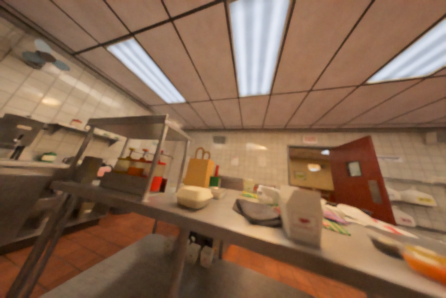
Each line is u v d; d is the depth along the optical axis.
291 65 1.399
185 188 0.474
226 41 1.240
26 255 1.092
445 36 1.046
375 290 0.218
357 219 0.575
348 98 1.787
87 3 1.117
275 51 1.280
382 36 1.067
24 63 1.381
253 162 3.005
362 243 0.347
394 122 2.224
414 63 1.257
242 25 1.103
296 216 0.311
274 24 1.069
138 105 2.639
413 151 2.220
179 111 2.861
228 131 3.492
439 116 1.949
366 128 2.528
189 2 1.001
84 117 1.834
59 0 1.133
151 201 0.461
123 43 1.429
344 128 2.638
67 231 1.413
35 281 0.546
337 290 1.121
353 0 0.890
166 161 3.589
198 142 3.717
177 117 3.208
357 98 1.768
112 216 1.960
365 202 1.795
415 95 1.616
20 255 1.088
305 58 1.305
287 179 2.661
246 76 1.635
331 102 1.909
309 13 0.974
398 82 1.461
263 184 2.776
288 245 0.271
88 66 1.853
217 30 1.159
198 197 0.431
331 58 1.275
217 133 3.609
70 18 1.257
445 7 0.896
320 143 2.690
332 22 1.010
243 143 3.249
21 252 1.120
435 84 1.445
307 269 0.249
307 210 0.306
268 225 0.354
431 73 1.329
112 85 2.157
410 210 2.014
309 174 6.281
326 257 0.248
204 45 1.308
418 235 0.531
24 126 1.253
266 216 0.399
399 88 1.537
